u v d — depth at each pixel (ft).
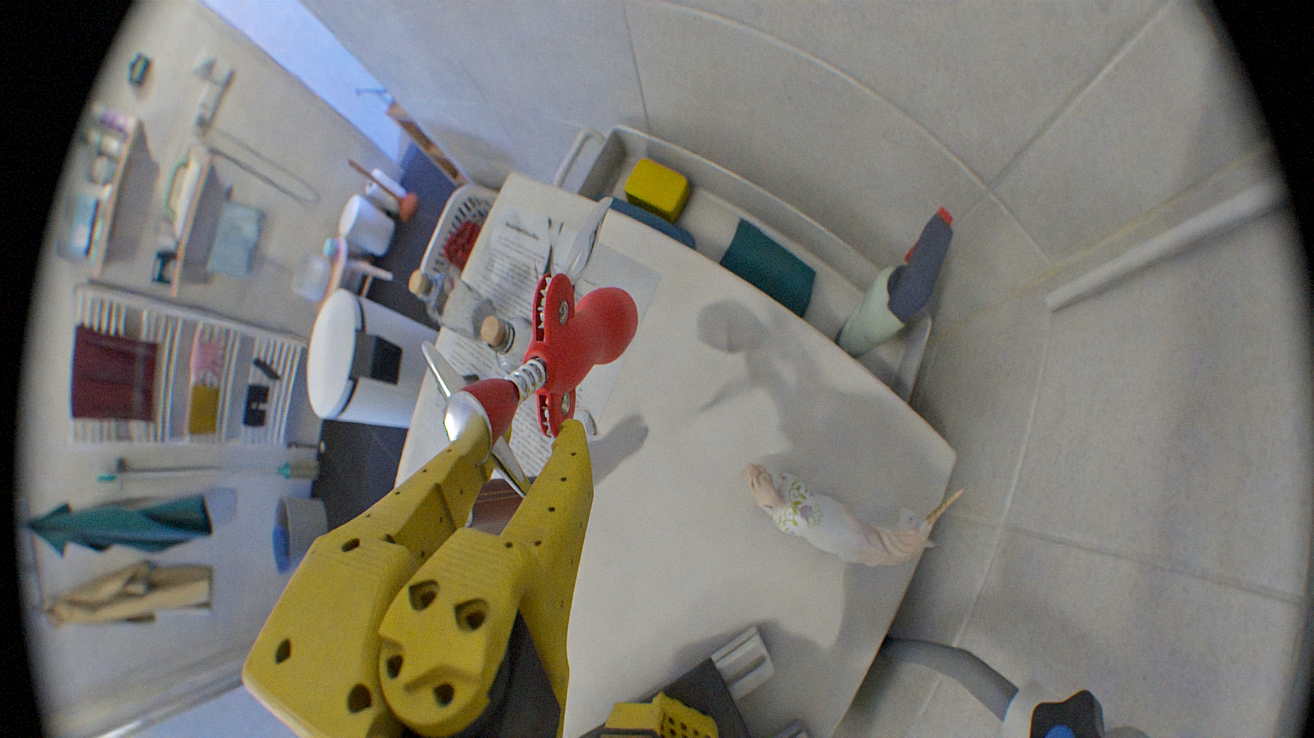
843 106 0.836
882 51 0.589
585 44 1.077
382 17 0.953
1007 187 0.621
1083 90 0.239
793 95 0.916
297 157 2.281
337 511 4.553
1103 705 0.277
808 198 1.337
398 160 4.203
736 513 0.962
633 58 1.081
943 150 0.712
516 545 0.184
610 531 1.007
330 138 2.624
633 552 1.001
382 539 0.206
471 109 1.834
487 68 1.373
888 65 0.614
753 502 0.955
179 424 1.713
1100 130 0.259
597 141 1.384
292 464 3.942
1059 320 0.627
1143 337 0.309
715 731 0.834
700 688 0.868
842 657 0.937
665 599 0.995
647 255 0.966
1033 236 0.655
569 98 1.466
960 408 1.122
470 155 2.598
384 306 4.266
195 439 1.959
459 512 0.301
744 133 1.211
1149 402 0.293
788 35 0.718
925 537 0.593
